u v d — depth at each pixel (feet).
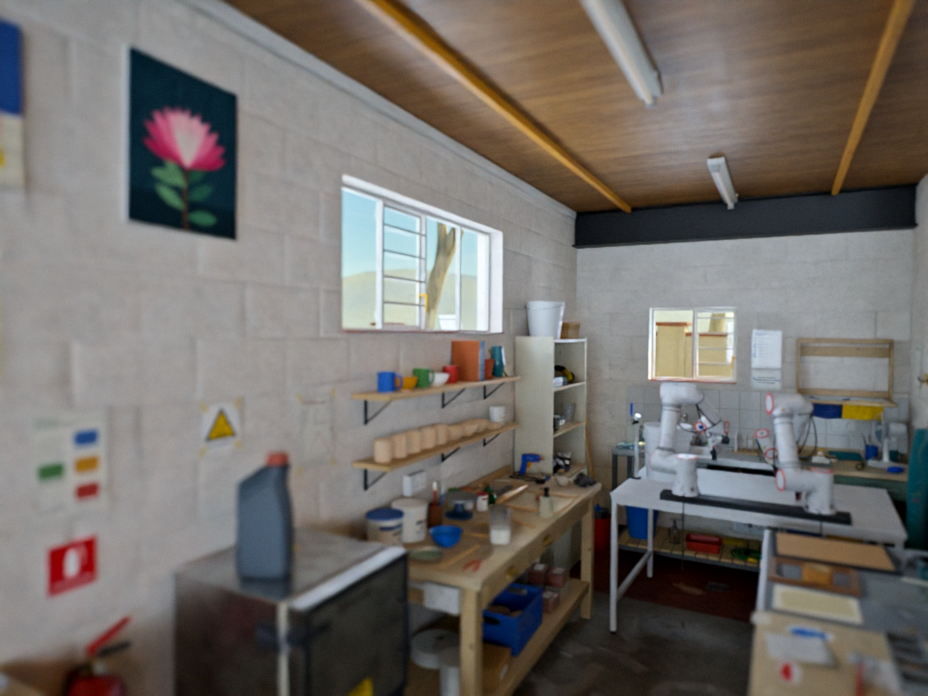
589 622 12.746
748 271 16.405
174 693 6.002
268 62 7.396
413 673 9.369
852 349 15.284
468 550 8.881
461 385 10.465
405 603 6.427
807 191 15.126
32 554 5.144
